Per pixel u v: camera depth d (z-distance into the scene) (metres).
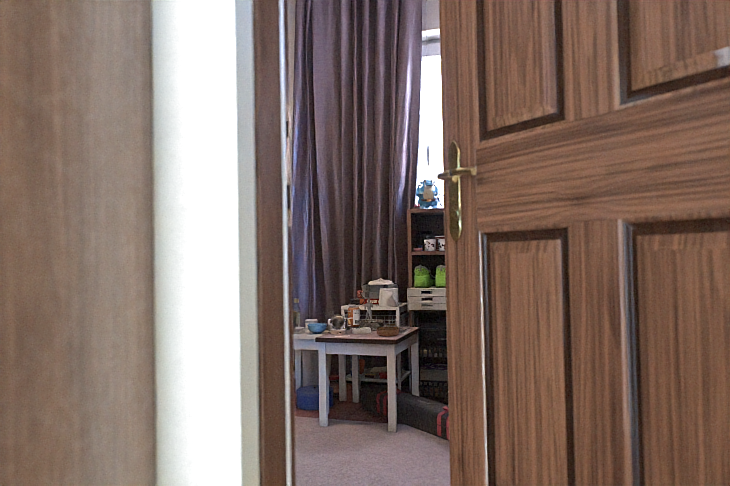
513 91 1.197
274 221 0.879
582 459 1.055
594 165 1.032
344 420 2.703
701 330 0.875
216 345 0.795
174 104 0.826
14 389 0.604
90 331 0.706
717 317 0.855
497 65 1.236
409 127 3.400
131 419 0.771
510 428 1.207
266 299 0.847
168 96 0.829
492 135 1.262
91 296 0.709
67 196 0.678
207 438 0.798
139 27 0.808
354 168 3.431
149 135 0.822
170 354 0.819
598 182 1.025
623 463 0.985
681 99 0.899
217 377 0.794
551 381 1.116
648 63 0.946
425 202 3.283
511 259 1.203
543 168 1.130
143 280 0.802
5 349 0.595
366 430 2.540
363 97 3.440
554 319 1.112
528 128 1.169
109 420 0.733
